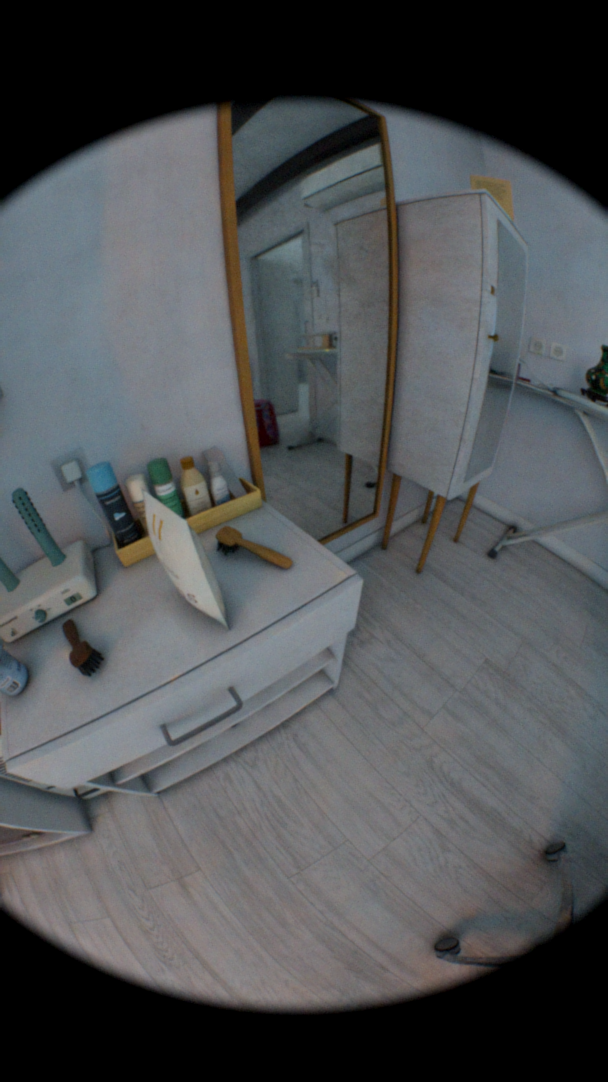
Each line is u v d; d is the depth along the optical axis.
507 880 0.286
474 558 1.253
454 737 0.672
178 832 0.494
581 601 0.968
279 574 0.483
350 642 0.972
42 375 0.319
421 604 1.074
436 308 0.568
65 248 0.191
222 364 0.528
